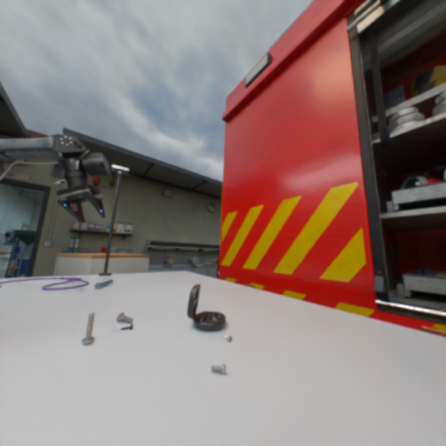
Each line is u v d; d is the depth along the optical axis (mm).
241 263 1223
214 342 299
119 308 452
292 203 964
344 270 728
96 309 439
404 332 365
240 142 1415
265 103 1241
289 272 924
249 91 1334
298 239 908
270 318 418
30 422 153
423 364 257
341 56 855
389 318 605
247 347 287
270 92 1215
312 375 225
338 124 824
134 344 284
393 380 221
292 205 962
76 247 3261
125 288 681
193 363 241
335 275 752
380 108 717
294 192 963
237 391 195
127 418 160
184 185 4902
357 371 236
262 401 183
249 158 1301
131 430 150
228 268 1328
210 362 245
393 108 916
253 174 1244
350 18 854
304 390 200
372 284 652
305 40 997
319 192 854
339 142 810
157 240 4558
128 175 4298
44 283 722
